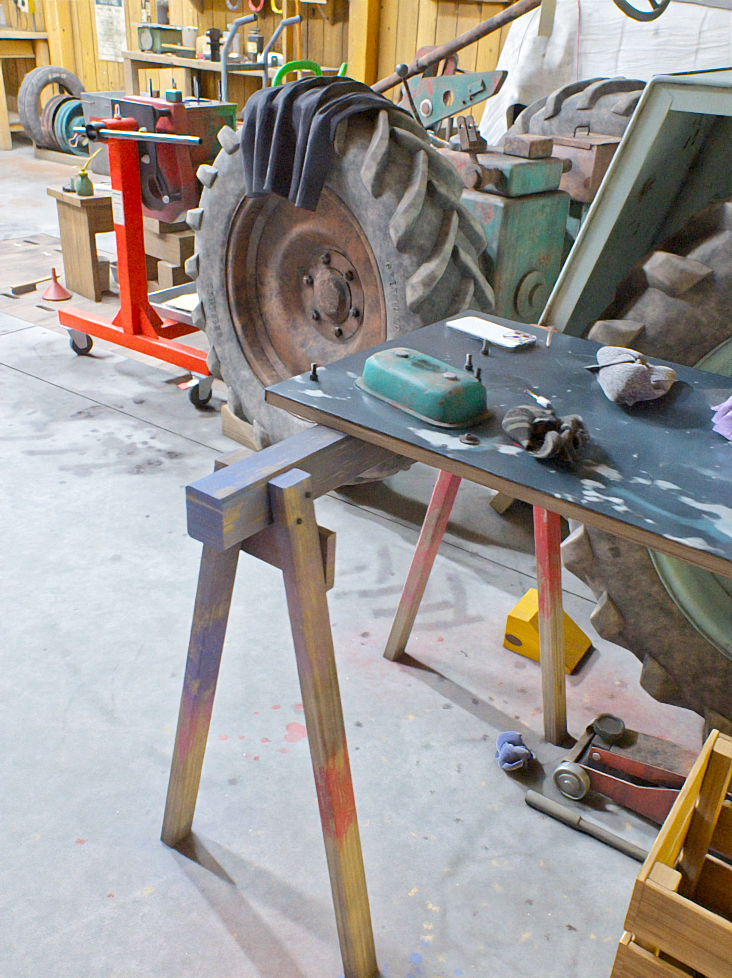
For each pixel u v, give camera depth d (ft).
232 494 3.515
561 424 3.826
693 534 3.271
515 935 4.886
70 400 10.704
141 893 4.989
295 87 7.616
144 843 5.273
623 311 5.420
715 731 4.661
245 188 8.480
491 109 14.292
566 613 7.115
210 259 9.144
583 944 4.864
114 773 5.721
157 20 20.706
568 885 5.177
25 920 4.822
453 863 5.261
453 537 8.435
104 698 6.307
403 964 4.707
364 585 7.671
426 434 3.902
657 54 12.442
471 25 18.180
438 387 3.980
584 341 5.098
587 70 13.013
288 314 9.072
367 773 5.825
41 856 5.167
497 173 9.004
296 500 3.660
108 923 4.826
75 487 8.888
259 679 6.559
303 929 4.848
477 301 7.641
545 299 9.718
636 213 5.773
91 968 4.609
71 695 6.318
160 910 4.905
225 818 5.456
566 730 6.212
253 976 4.610
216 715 6.214
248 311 9.318
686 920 3.784
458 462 3.711
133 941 4.744
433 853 5.314
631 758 5.549
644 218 5.972
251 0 20.407
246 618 7.184
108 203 13.481
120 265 10.683
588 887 5.174
